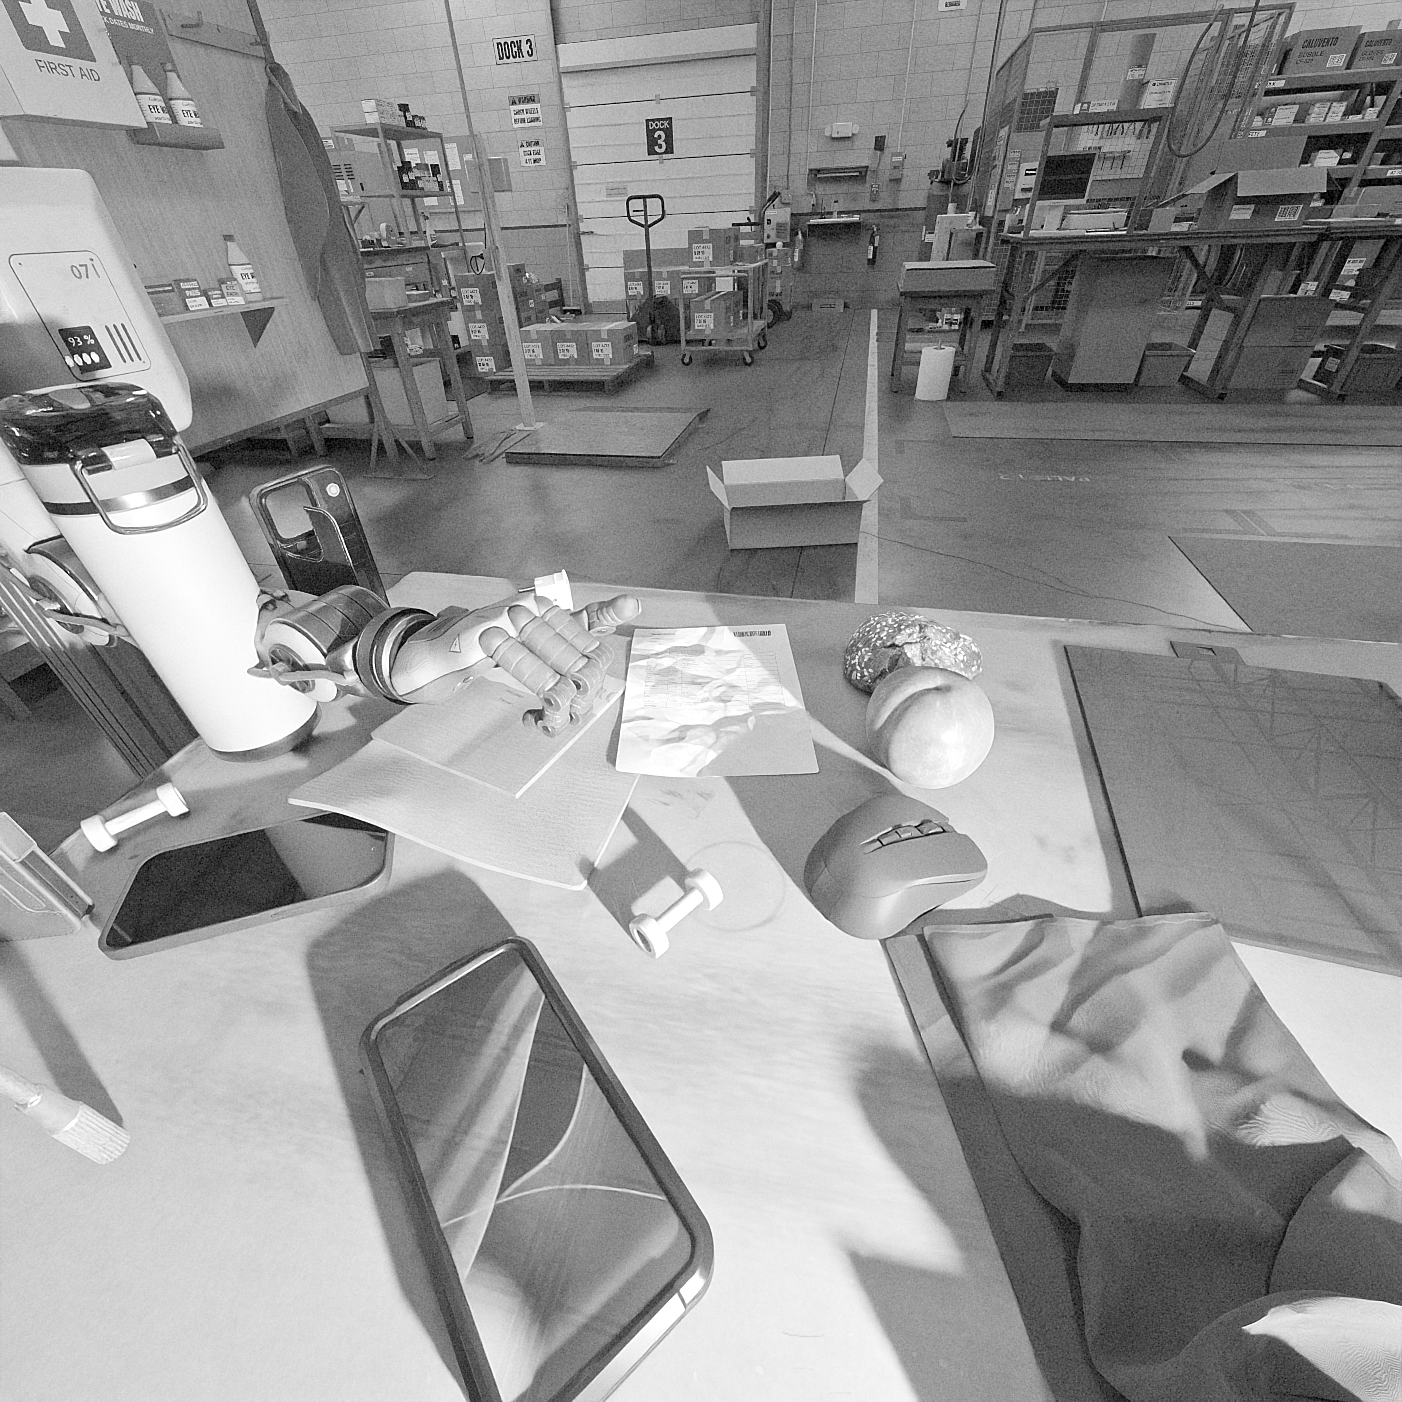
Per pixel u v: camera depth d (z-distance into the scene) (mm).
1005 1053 298
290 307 2634
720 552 2472
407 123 5182
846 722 503
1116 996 313
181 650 417
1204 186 3494
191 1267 251
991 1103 284
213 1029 326
